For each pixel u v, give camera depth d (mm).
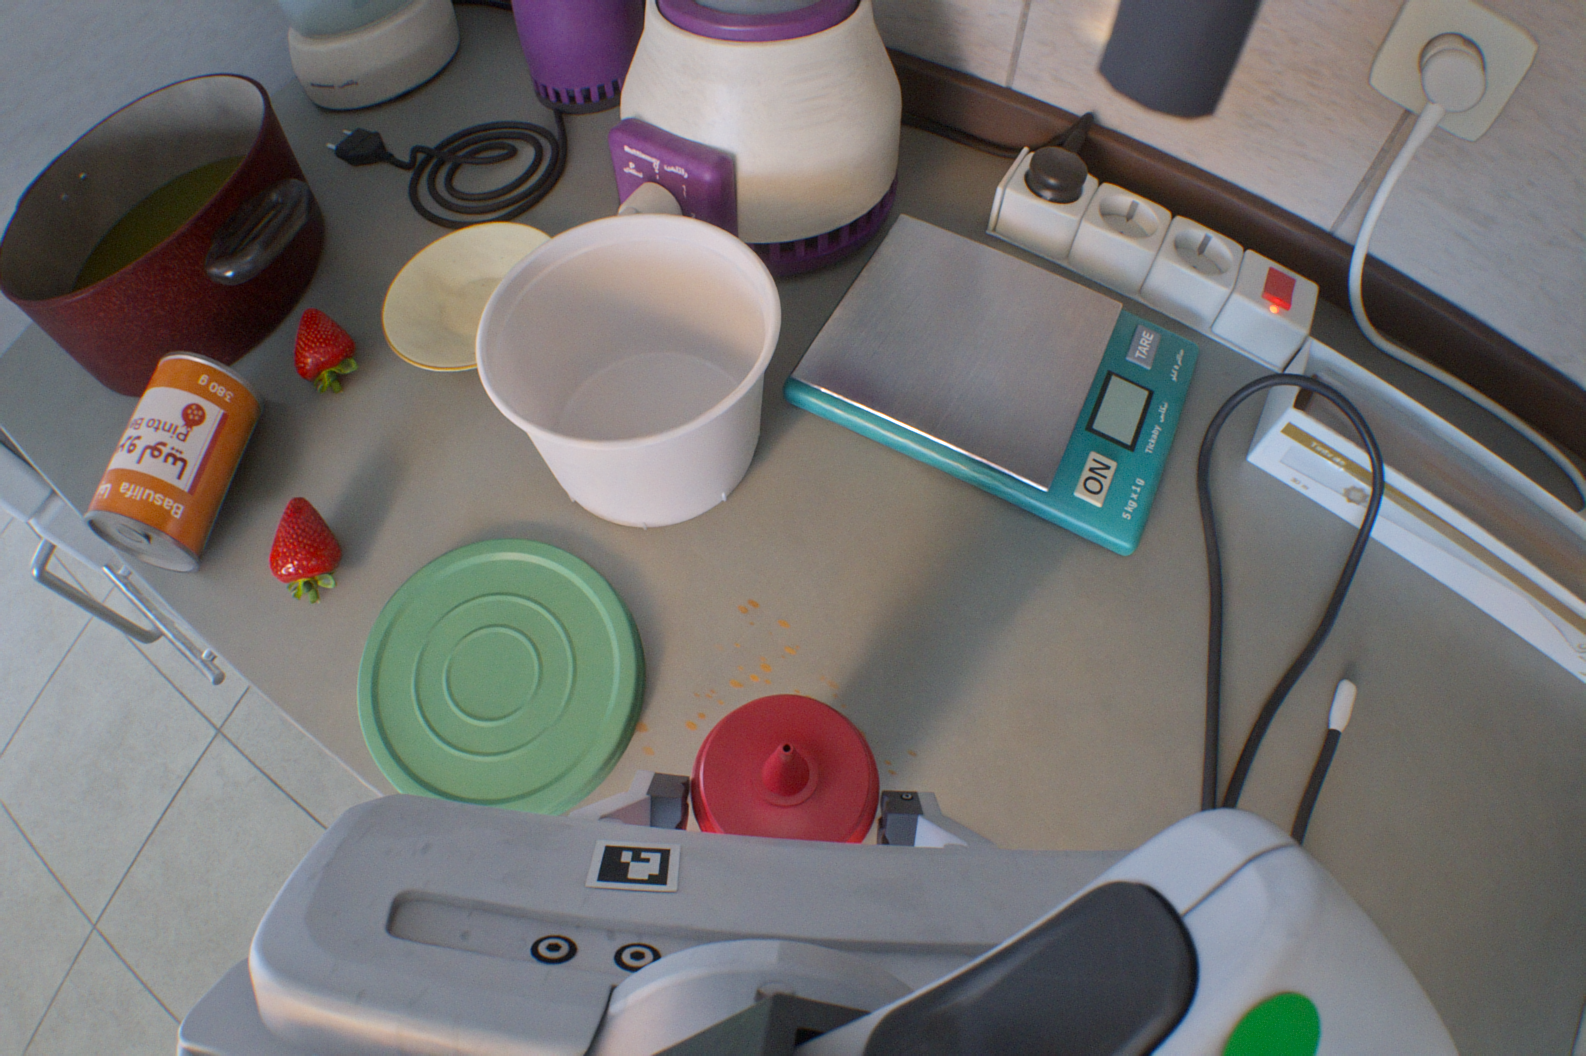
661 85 413
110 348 417
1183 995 51
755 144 417
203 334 447
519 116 593
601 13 517
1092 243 493
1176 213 536
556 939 136
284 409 470
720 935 142
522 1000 116
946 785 378
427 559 426
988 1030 62
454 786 365
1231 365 489
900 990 118
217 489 410
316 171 573
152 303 405
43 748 1224
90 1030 1009
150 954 1082
